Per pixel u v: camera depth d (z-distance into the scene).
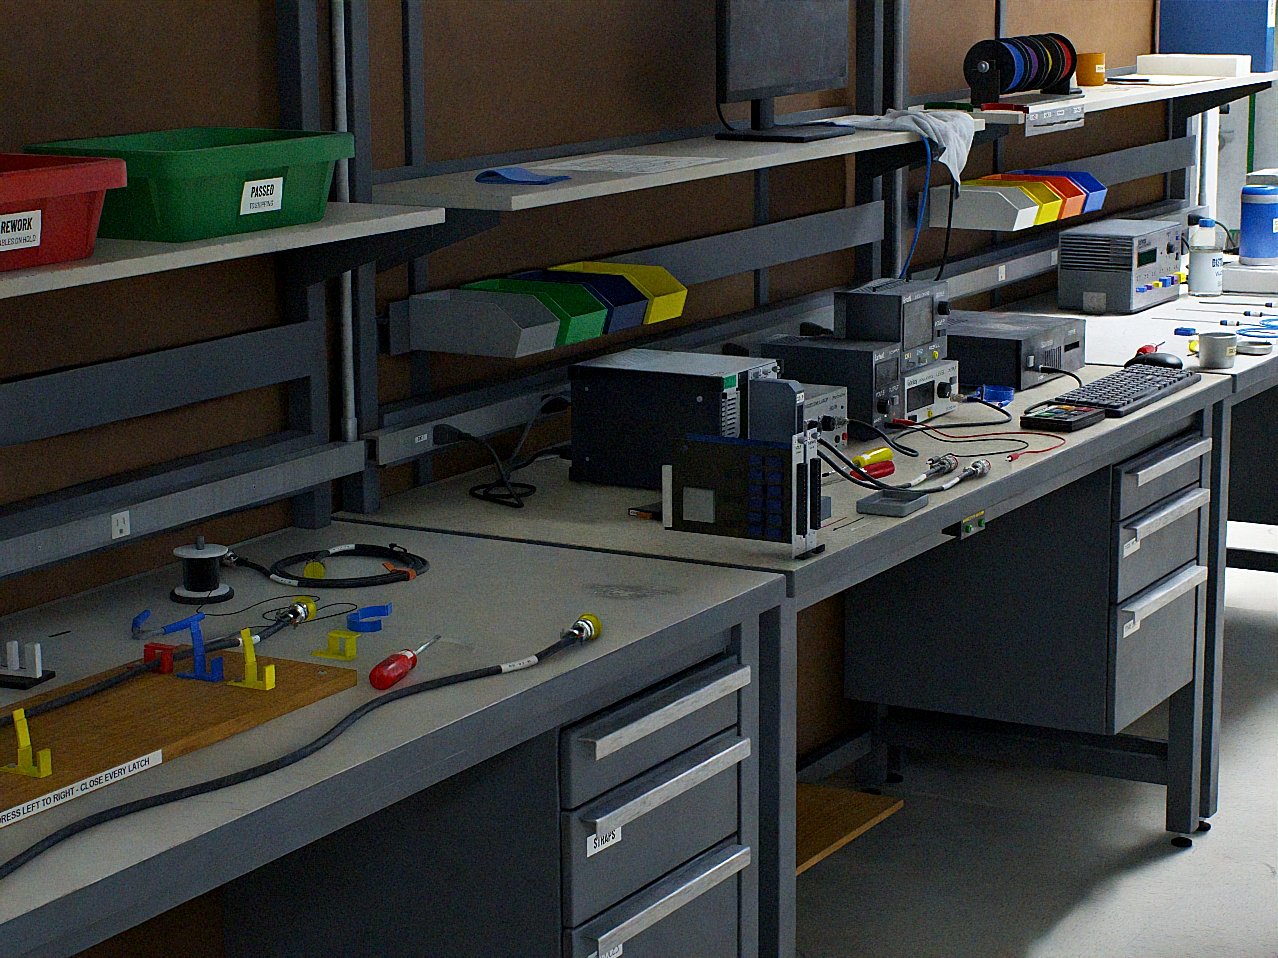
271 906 3.545
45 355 3.511
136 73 3.611
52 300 3.513
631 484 4.199
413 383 4.221
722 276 4.867
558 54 4.497
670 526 3.819
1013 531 4.942
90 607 3.502
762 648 3.740
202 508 3.643
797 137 4.753
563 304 4.190
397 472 4.210
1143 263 6.013
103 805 2.717
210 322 3.790
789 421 4.158
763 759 3.769
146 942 3.793
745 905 3.706
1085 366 5.317
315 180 3.532
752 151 4.589
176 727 2.914
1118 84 6.322
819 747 5.589
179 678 3.103
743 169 4.456
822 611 5.543
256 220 3.450
